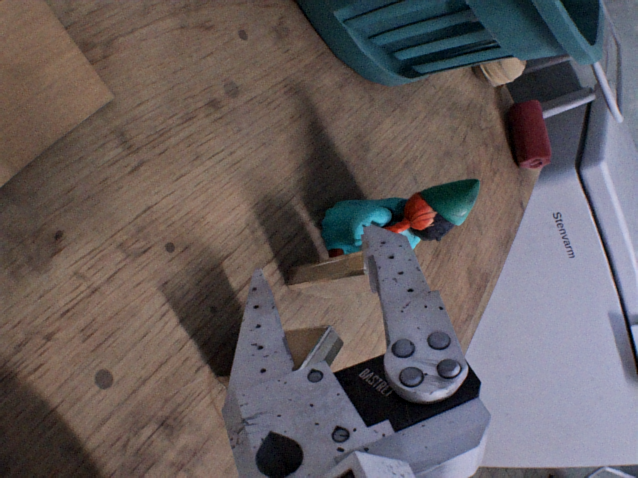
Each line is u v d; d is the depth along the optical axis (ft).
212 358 0.948
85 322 0.780
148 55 0.962
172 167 0.965
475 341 4.229
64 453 0.697
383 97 1.547
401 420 0.418
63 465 0.690
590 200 3.078
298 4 1.343
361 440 0.394
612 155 3.085
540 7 0.942
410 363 0.434
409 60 1.695
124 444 0.779
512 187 2.152
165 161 0.955
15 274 0.705
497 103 2.245
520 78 4.865
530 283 3.616
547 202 3.188
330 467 0.378
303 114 1.267
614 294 3.280
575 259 3.305
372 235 0.648
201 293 0.961
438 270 1.574
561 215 3.184
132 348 0.833
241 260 1.045
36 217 0.748
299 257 1.164
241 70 1.143
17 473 0.629
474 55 1.387
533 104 2.160
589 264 3.266
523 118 2.169
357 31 1.502
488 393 4.522
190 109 1.020
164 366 0.871
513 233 2.060
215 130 1.058
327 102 1.345
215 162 1.044
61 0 0.824
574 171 2.990
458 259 1.677
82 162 0.826
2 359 0.660
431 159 1.678
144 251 0.889
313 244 1.204
